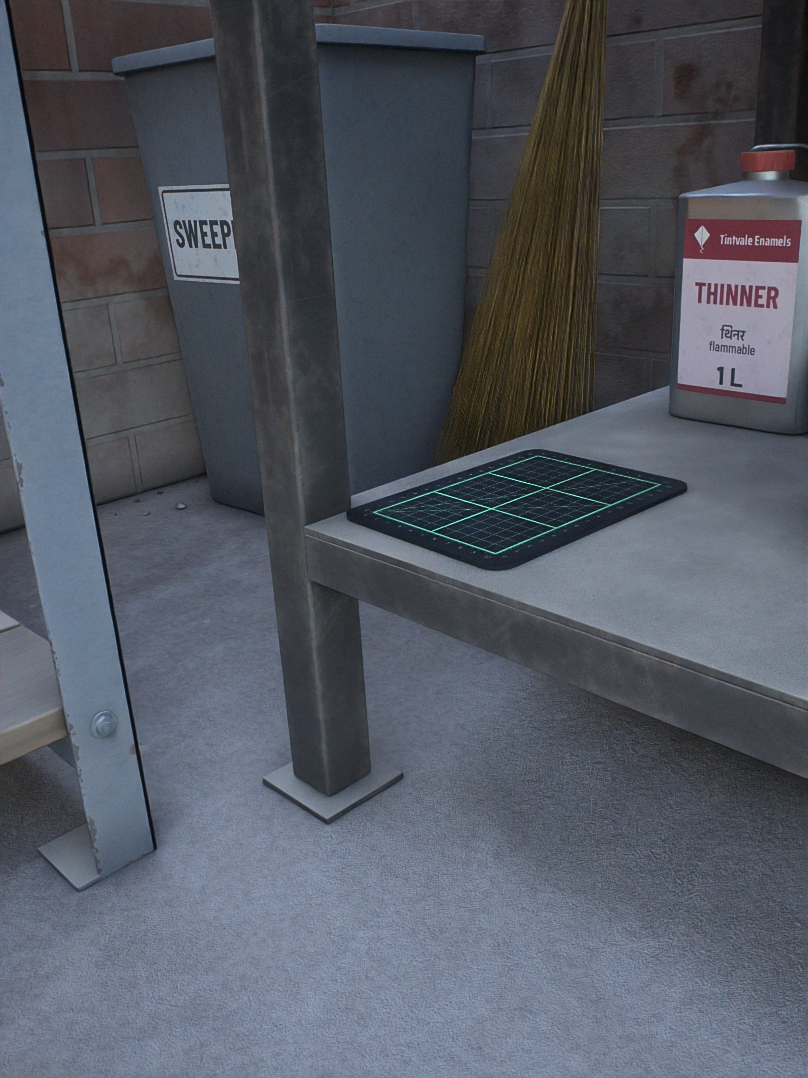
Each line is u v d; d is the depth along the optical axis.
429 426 1.172
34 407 0.500
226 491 1.234
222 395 1.167
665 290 1.112
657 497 0.590
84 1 1.111
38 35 1.084
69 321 1.186
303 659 0.626
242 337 1.102
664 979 0.505
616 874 0.580
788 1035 0.469
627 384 1.186
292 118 0.513
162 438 1.314
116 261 1.211
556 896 0.565
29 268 0.482
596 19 0.939
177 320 1.176
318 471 0.582
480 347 1.029
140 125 1.090
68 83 1.120
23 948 0.547
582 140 0.944
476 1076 0.457
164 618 0.943
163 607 0.967
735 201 0.683
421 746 0.717
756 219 0.676
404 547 0.543
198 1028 0.491
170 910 0.570
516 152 1.202
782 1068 0.452
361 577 0.557
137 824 0.607
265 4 0.486
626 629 0.438
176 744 0.735
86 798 0.576
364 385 1.071
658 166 1.074
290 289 0.537
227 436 1.190
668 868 0.582
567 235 0.967
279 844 0.621
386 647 0.864
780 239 0.668
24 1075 0.469
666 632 0.434
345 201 0.981
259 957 0.533
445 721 0.747
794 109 0.886
